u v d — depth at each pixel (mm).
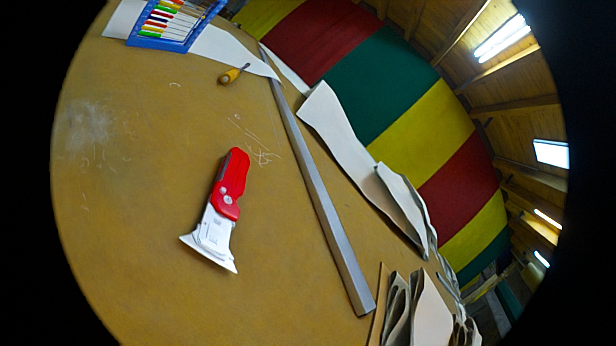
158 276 89
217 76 426
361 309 221
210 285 125
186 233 144
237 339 96
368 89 2821
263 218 246
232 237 187
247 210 234
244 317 122
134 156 133
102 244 55
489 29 653
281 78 1118
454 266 2668
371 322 223
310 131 732
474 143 2319
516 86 780
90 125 78
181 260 120
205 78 367
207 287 121
